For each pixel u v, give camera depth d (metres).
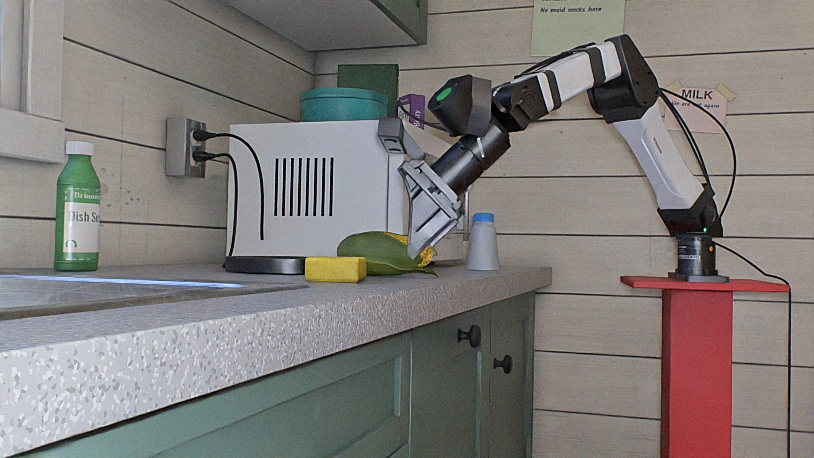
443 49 1.945
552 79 1.084
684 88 1.763
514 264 1.872
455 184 1.024
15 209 1.097
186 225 1.500
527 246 1.864
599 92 1.225
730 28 1.740
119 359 0.348
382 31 1.809
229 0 1.601
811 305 1.671
